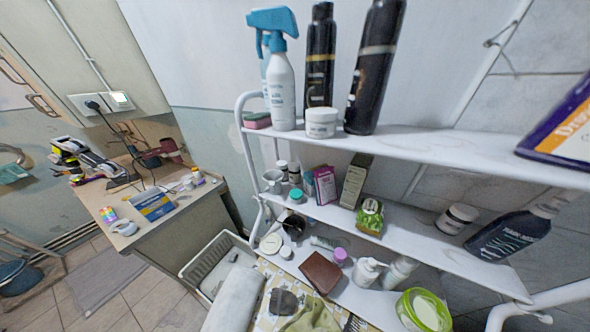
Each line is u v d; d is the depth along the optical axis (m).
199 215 0.947
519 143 0.205
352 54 0.335
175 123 0.941
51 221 1.393
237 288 0.465
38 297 1.191
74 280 1.283
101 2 0.569
